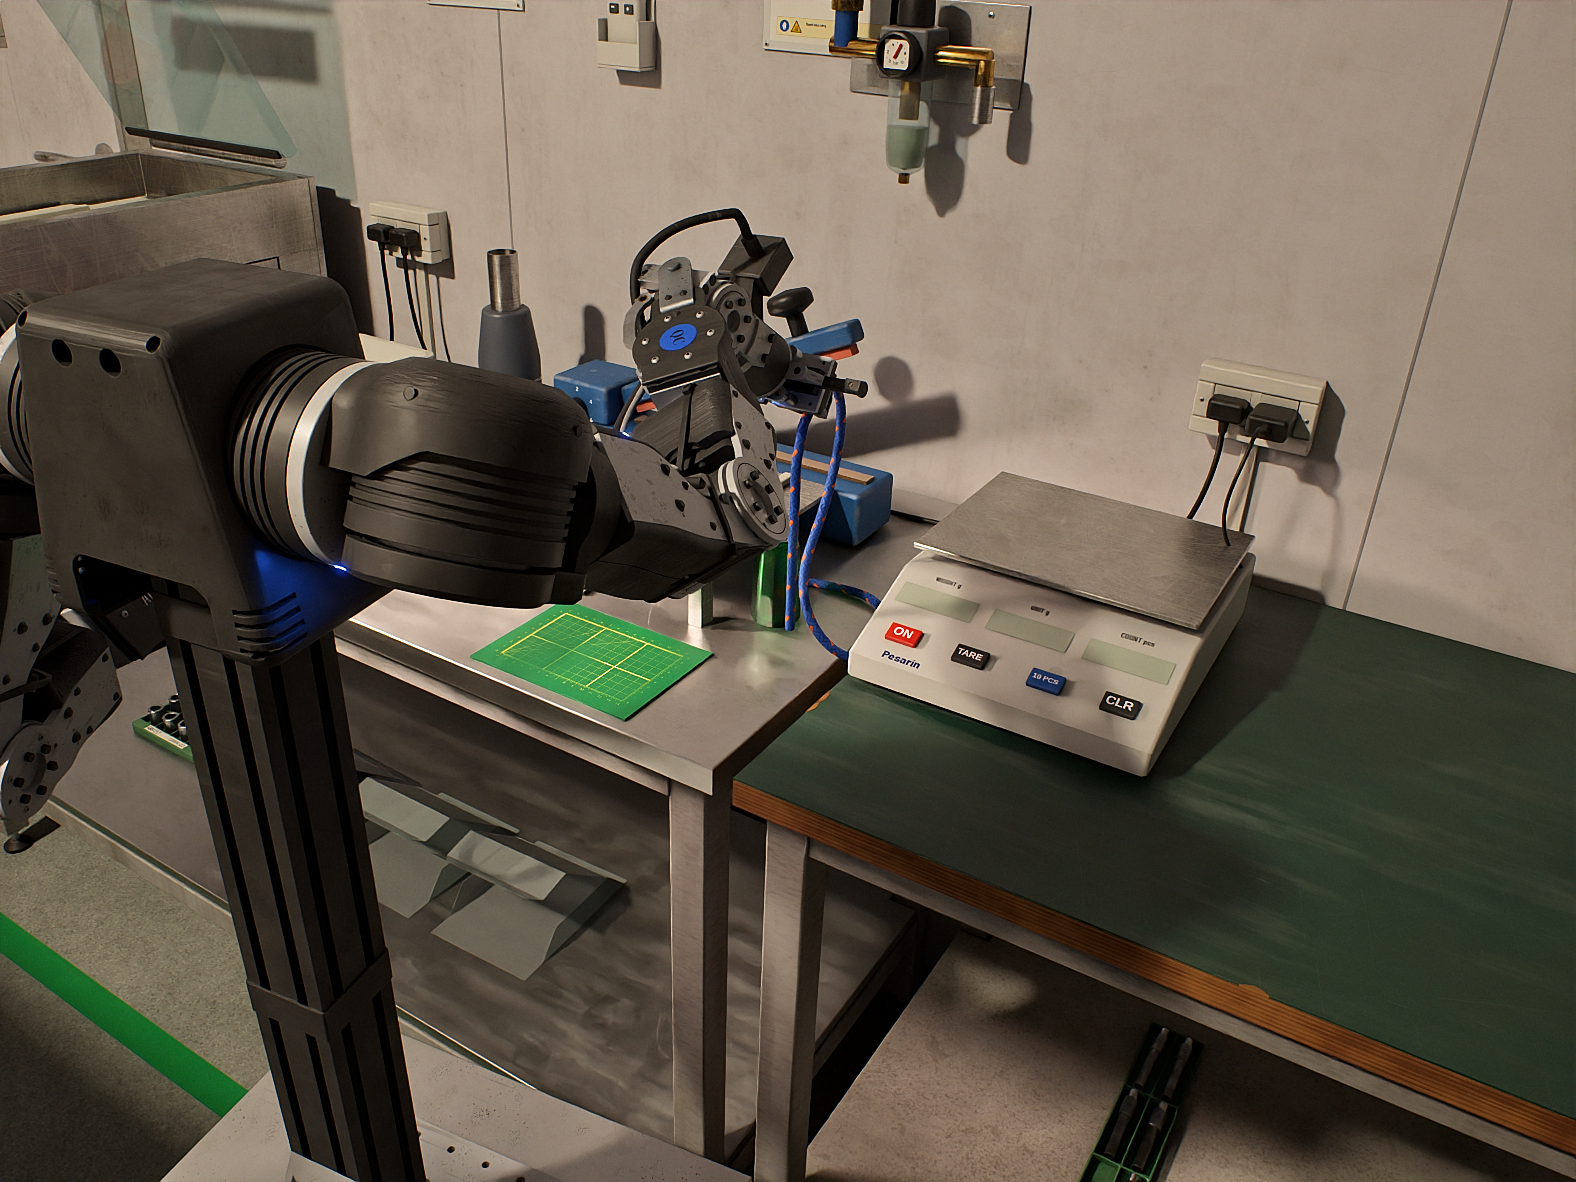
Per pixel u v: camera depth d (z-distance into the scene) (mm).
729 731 1042
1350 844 941
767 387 959
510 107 1605
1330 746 1057
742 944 1618
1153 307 1272
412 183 1749
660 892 1699
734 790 990
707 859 1077
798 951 1058
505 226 1690
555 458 527
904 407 1474
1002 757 1024
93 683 743
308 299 581
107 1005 1748
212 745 681
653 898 1687
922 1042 1485
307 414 531
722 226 1507
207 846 1738
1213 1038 1506
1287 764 1031
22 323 543
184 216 1586
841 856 985
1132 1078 1444
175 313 537
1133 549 1157
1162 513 1233
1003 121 1277
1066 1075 1449
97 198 1839
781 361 953
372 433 514
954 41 1266
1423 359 1156
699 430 759
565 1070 1426
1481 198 1079
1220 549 1165
